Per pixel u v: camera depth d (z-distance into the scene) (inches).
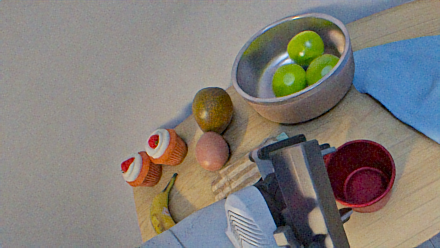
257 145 14.92
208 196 14.42
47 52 5.37
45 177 9.47
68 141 9.43
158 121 14.26
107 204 16.12
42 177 9.27
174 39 10.18
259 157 7.83
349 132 14.96
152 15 8.08
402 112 14.49
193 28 10.43
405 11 16.77
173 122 15.40
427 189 14.38
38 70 5.53
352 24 16.54
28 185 8.66
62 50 5.87
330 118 15.13
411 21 16.56
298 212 6.80
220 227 5.98
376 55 15.79
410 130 14.96
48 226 11.98
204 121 12.75
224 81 15.61
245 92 12.73
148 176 13.37
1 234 8.54
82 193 13.06
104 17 6.35
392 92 14.92
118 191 16.17
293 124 15.11
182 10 9.02
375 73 15.04
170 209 14.31
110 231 18.86
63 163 10.07
